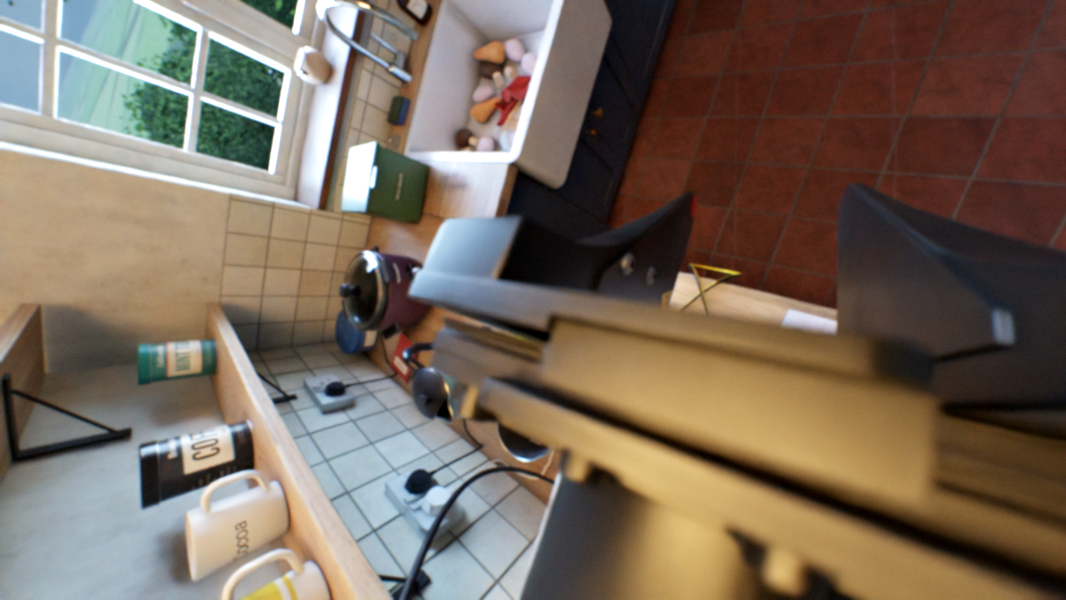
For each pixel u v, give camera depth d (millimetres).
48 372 637
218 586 376
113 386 656
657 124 1371
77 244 616
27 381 509
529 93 714
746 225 1166
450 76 1023
